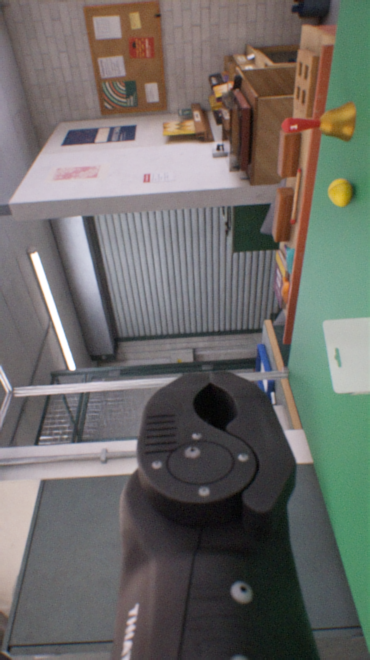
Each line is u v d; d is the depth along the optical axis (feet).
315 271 3.379
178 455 0.545
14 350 10.326
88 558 3.657
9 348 10.045
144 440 0.581
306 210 3.858
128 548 0.478
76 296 15.785
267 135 7.818
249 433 0.580
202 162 9.544
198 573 0.414
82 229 13.980
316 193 3.222
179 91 12.250
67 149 10.764
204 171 9.143
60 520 3.923
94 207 8.618
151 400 0.688
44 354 12.442
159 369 12.053
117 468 4.294
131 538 0.482
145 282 16.415
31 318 11.592
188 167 9.368
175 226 14.872
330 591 3.361
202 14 11.055
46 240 13.307
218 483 0.491
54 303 13.705
